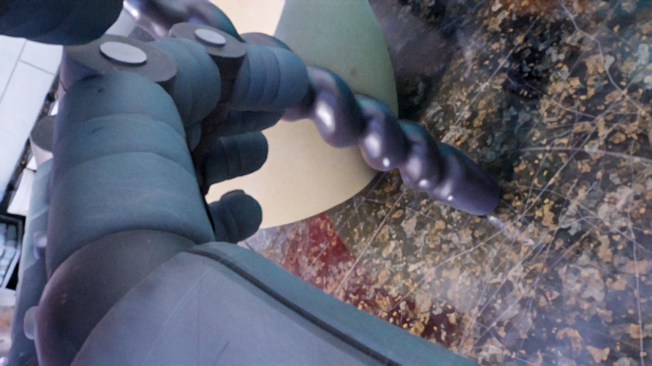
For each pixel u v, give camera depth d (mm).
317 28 201
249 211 131
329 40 207
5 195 1148
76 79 58
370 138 177
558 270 195
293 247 342
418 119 287
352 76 221
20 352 51
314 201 252
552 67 228
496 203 224
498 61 254
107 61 60
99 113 51
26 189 1063
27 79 1108
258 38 150
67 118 52
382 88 247
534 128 225
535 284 200
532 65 237
